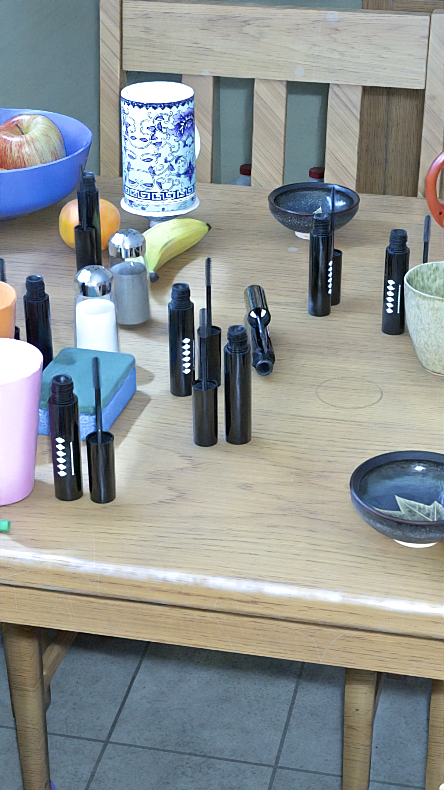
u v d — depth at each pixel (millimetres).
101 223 1432
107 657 2065
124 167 1465
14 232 1500
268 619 1025
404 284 1184
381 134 2707
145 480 1062
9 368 1040
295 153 3272
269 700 1980
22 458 1016
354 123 1694
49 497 1042
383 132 2704
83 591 978
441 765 1549
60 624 1069
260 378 1205
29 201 1479
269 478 1063
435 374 1207
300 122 3235
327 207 1507
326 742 1905
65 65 2160
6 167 1534
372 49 1655
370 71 1664
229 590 950
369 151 2727
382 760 1874
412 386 1190
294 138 3256
